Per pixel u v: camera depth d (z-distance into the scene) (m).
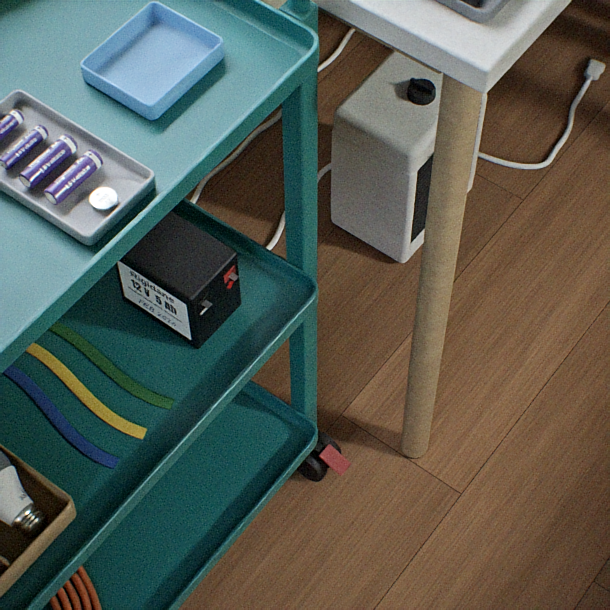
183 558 1.492
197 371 1.279
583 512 1.653
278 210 1.920
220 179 1.952
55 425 1.245
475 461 1.692
